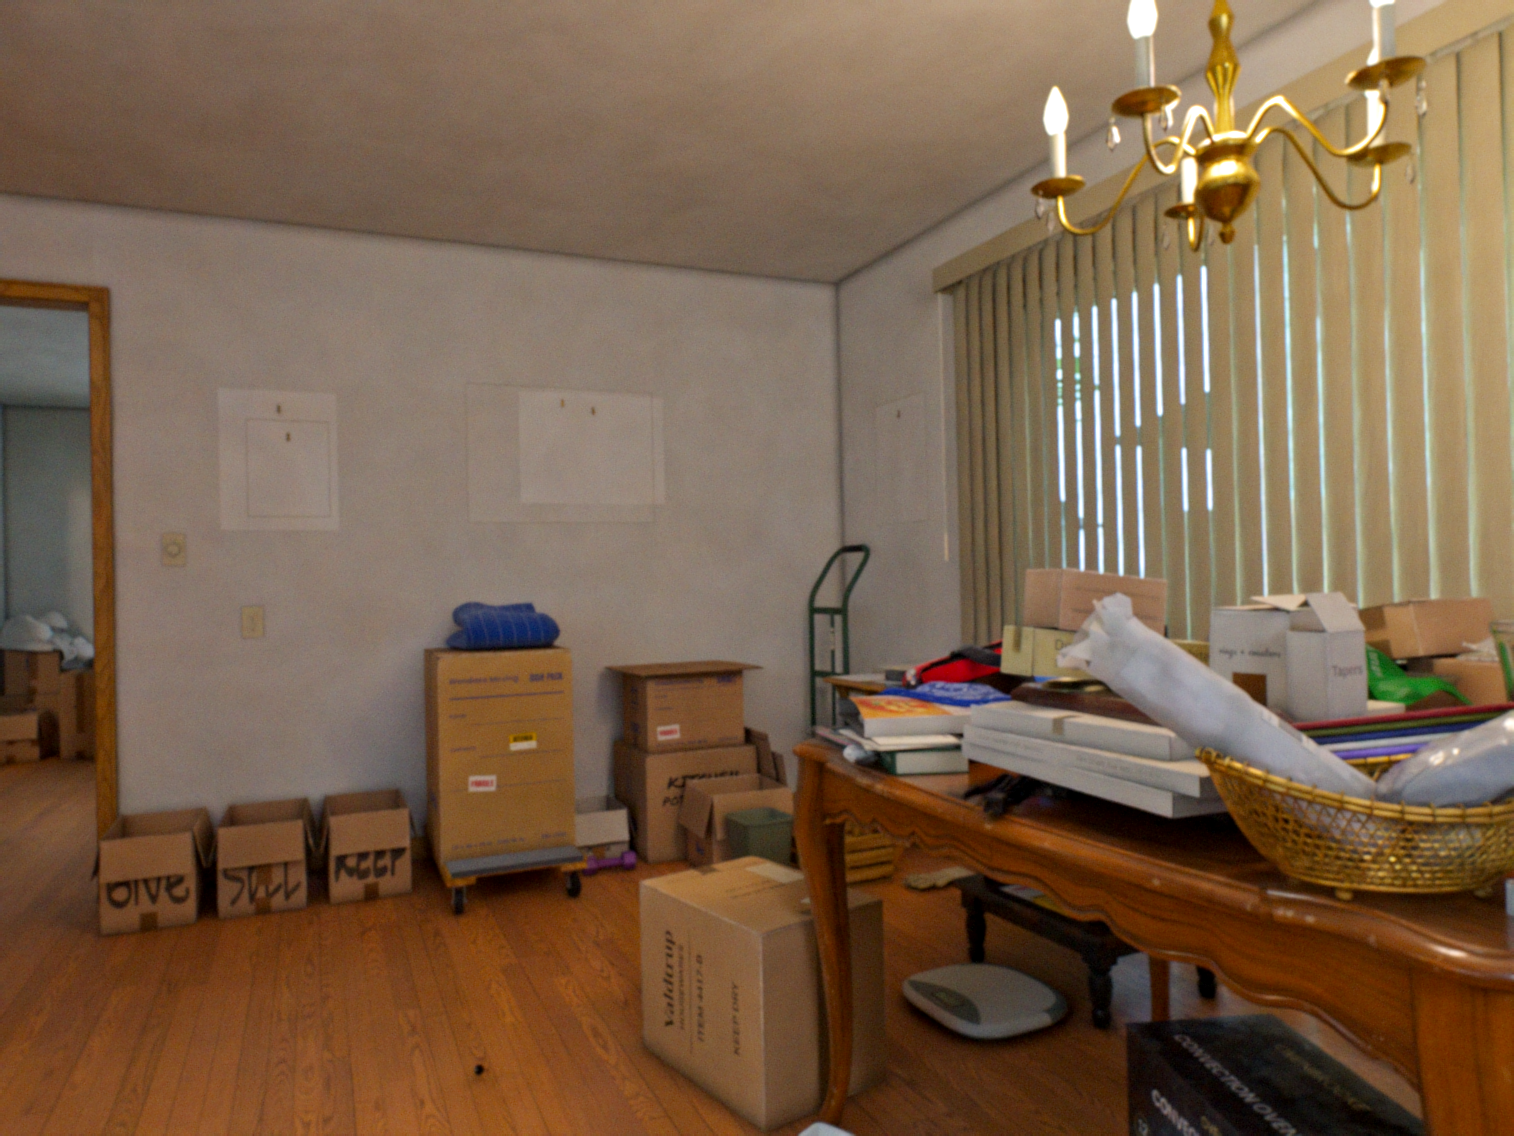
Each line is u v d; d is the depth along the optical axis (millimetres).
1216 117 1554
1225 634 1322
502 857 3373
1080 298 3078
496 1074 2179
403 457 3925
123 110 2858
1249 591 2537
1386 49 1311
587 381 4225
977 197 3665
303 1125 1989
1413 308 2145
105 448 3516
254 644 3703
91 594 7331
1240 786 940
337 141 3087
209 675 3643
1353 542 2279
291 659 3752
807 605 4620
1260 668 1280
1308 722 1058
